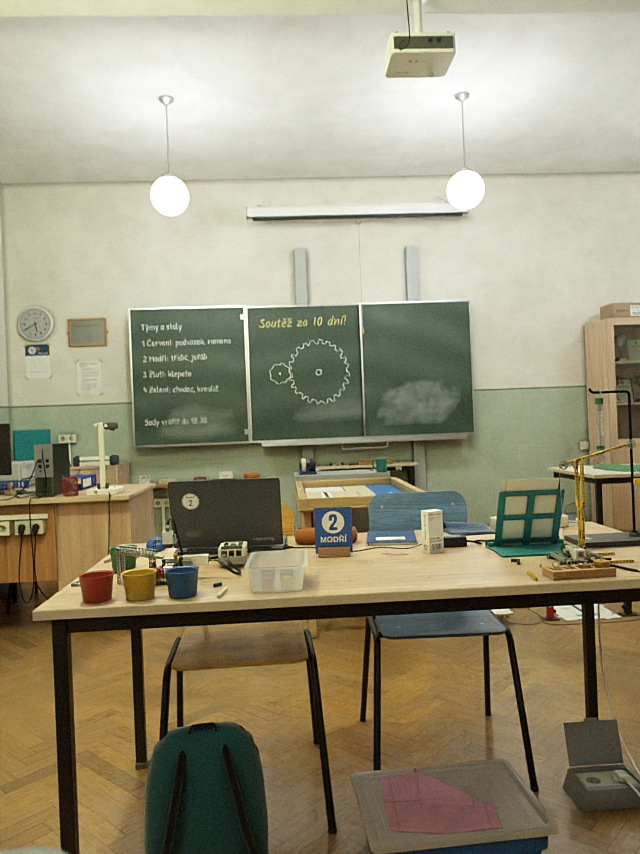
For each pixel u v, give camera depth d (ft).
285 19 11.944
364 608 4.930
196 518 6.423
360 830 5.891
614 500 18.750
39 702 8.980
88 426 19.382
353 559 6.016
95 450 19.392
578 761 6.455
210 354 19.028
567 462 5.666
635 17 12.299
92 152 17.296
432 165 19.091
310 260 19.735
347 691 8.945
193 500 6.374
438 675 9.378
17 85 13.839
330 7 10.487
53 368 19.329
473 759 7.037
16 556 11.876
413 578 5.207
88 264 19.385
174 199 14.317
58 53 12.733
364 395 19.389
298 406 19.383
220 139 16.816
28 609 13.786
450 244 19.963
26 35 12.119
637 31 12.755
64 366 19.346
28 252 19.293
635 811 6.012
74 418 19.360
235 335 19.092
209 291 19.574
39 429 19.306
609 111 16.102
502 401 20.045
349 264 19.798
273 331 19.345
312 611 4.910
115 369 19.425
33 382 19.298
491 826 5.069
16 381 19.272
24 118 15.293
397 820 5.202
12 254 19.268
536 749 7.196
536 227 20.106
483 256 20.017
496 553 6.034
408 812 5.303
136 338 18.845
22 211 19.284
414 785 5.690
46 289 19.319
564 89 14.923
